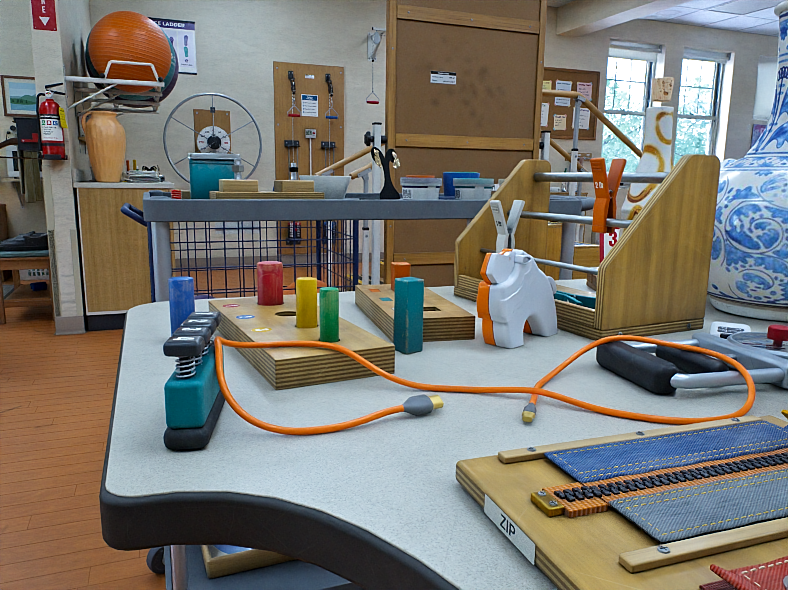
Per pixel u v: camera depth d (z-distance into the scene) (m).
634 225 0.625
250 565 1.224
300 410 0.433
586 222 0.738
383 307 0.662
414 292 0.567
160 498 0.317
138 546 0.317
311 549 0.306
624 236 0.624
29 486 1.859
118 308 3.717
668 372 0.468
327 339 0.520
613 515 0.276
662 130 0.792
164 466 0.347
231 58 6.059
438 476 0.340
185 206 0.953
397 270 0.753
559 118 7.476
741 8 7.135
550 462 0.327
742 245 0.706
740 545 0.251
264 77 6.200
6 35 5.380
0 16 5.341
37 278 5.448
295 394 0.464
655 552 0.242
